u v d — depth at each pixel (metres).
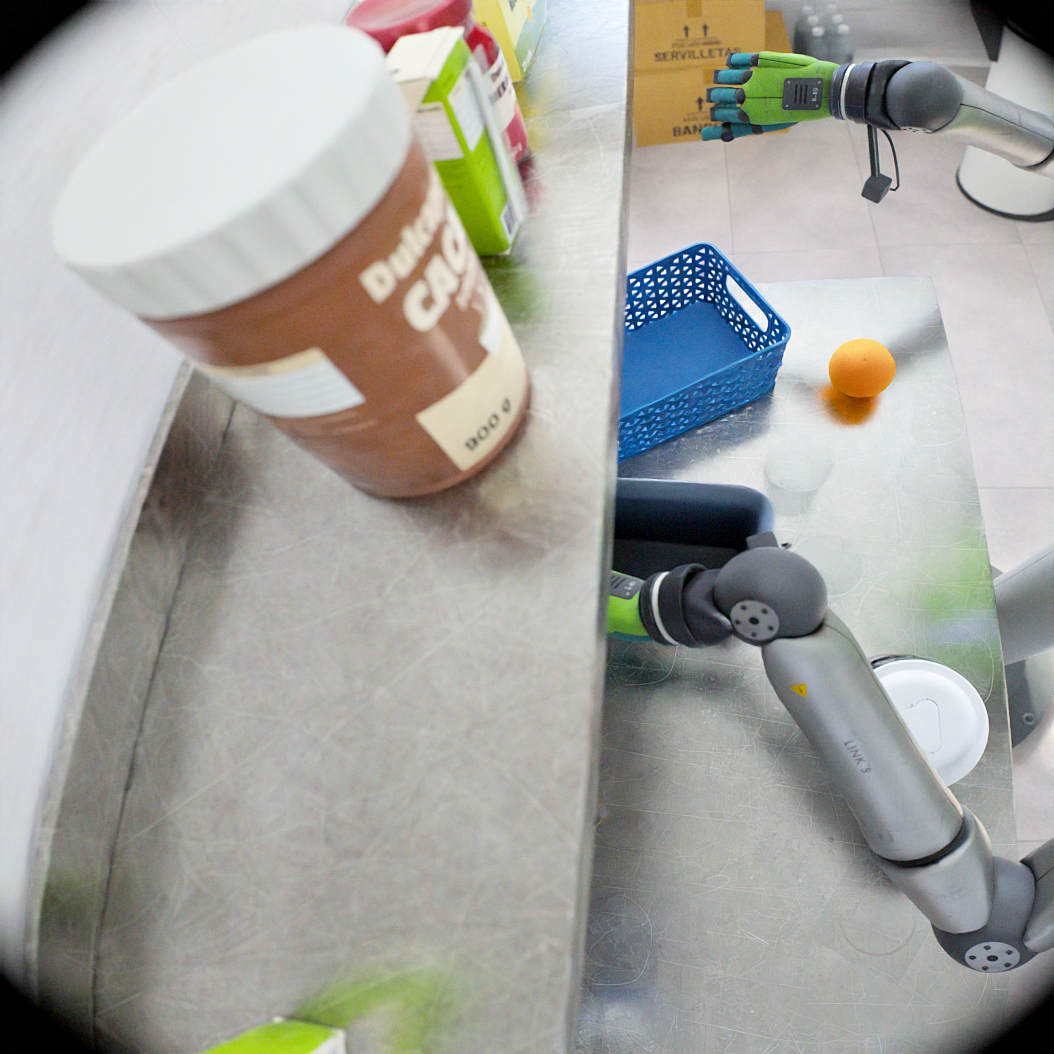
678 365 0.833
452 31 0.268
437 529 0.303
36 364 0.260
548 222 0.365
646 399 0.825
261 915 0.251
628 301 0.816
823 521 0.713
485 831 0.244
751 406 0.791
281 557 0.319
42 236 0.256
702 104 2.059
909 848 0.393
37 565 0.263
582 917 0.240
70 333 0.276
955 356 1.650
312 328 0.193
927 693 0.487
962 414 0.719
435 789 0.256
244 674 0.298
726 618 0.404
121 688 0.290
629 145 0.404
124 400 0.309
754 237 1.970
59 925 0.242
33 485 0.261
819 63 0.569
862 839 0.582
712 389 0.725
